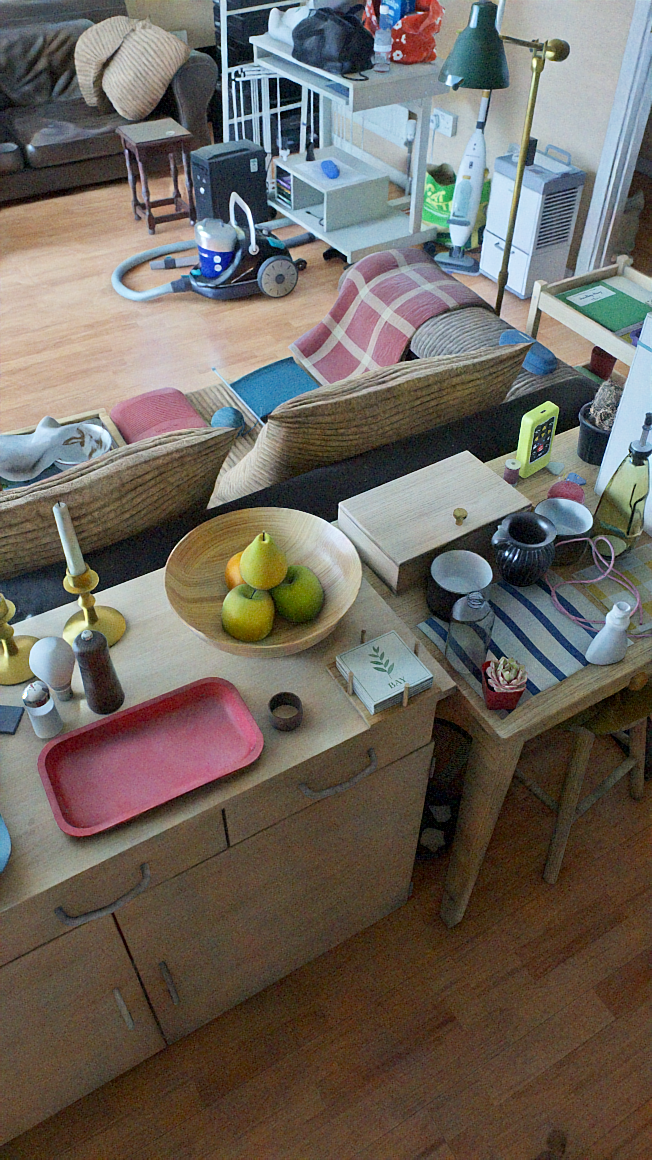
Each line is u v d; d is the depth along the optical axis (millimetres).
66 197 4308
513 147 3598
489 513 1358
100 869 983
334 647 1201
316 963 1652
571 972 1642
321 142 4045
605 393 1518
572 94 3275
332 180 3737
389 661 1142
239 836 1132
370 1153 1433
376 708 1100
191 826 1051
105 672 1068
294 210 3953
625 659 1240
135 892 1022
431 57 3348
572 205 3353
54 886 956
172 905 1157
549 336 3349
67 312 3469
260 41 3544
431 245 3821
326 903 1444
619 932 1697
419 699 1128
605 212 3340
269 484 1708
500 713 1170
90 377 3125
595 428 1502
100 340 3313
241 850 1160
